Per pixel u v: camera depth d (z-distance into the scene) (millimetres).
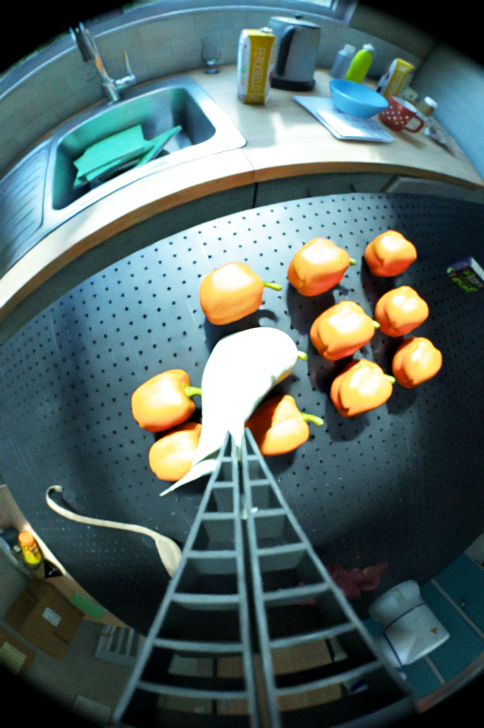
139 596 340
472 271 274
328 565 359
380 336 333
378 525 360
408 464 354
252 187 346
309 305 323
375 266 287
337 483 344
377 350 334
